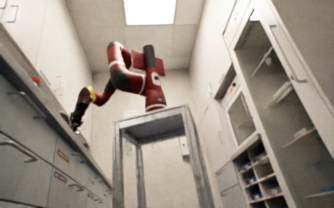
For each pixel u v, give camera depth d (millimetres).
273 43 1339
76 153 1181
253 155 1797
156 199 2539
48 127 917
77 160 1278
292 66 1197
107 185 2220
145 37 2872
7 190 631
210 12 2367
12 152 662
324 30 1225
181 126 1326
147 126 1257
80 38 2752
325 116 1023
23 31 1347
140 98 3204
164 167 2727
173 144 2886
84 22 2563
